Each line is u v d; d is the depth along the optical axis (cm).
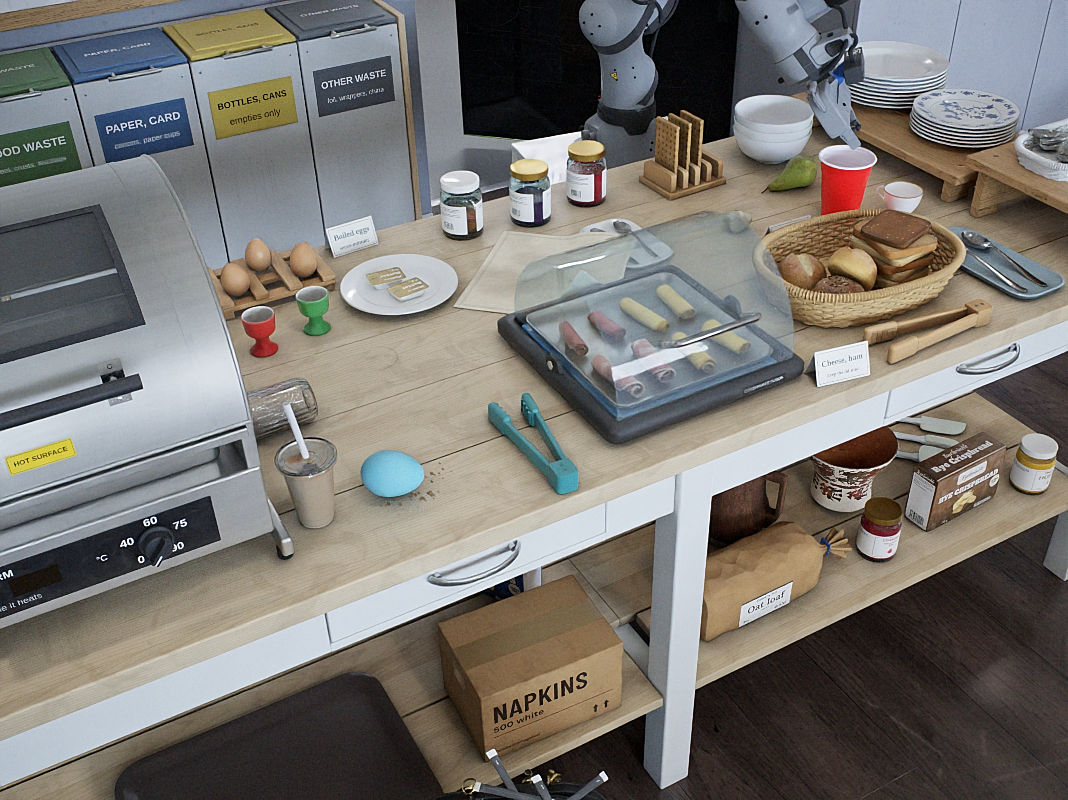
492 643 178.5
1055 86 386.1
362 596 136.8
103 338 113.5
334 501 146.6
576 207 211.4
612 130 242.9
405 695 189.7
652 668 189.1
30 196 120.0
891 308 176.7
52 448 112.8
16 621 124.7
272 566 137.4
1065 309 180.6
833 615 201.9
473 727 179.2
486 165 411.8
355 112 299.6
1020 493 226.7
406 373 169.4
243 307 182.2
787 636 198.2
